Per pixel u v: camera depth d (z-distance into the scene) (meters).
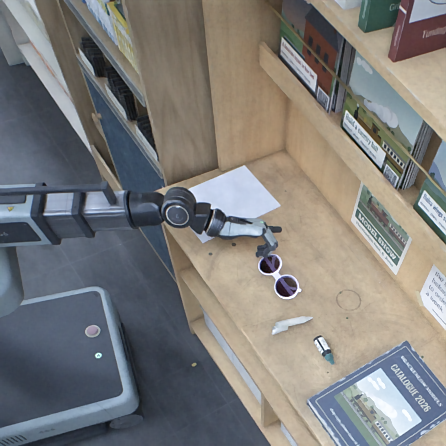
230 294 1.212
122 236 2.137
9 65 2.439
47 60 1.953
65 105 2.252
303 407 1.121
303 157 1.384
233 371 1.855
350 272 1.303
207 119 1.250
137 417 1.741
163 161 1.272
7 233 1.017
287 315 1.215
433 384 1.168
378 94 0.939
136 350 1.929
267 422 1.754
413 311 1.286
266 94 1.250
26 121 2.310
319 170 1.349
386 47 0.686
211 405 1.888
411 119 0.903
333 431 1.075
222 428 1.858
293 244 1.310
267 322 1.197
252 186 1.368
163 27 1.006
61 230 1.039
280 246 1.300
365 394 1.126
